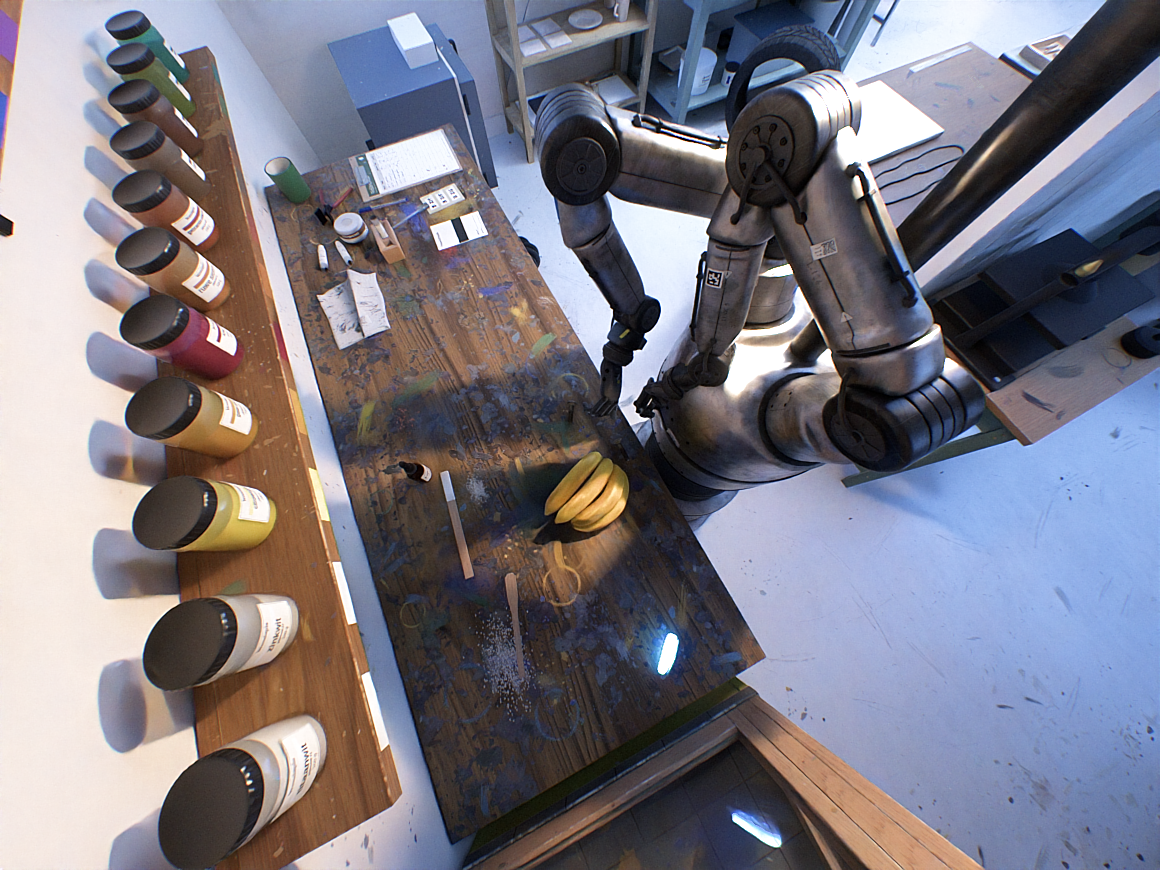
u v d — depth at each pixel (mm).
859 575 1550
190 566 397
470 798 623
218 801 258
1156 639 1437
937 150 1194
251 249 550
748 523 1634
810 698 1408
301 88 1939
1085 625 1462
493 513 785
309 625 374
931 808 1286
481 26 2049
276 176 1033
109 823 269
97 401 398
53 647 284
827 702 1402
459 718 663
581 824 569
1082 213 1129
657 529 765
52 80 531
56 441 346
